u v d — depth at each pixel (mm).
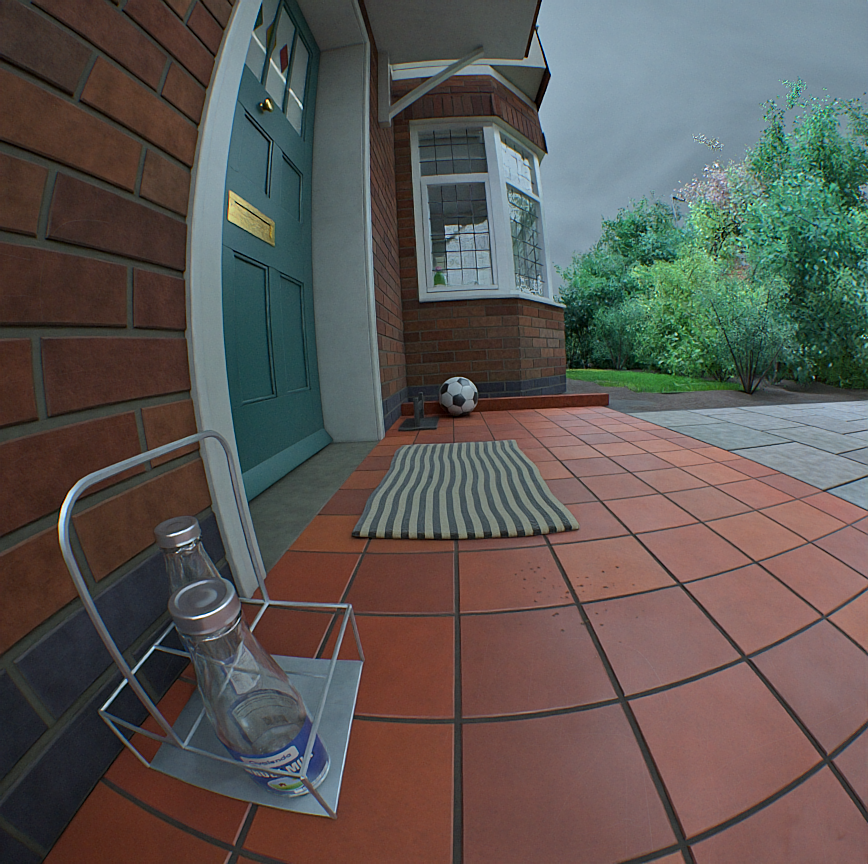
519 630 363
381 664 322
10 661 86
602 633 334
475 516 670
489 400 2036
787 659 202
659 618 335
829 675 152
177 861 69
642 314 5274
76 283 186
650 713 214
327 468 1066
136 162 218
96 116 145
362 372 1379
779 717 147
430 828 143
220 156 349
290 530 645
